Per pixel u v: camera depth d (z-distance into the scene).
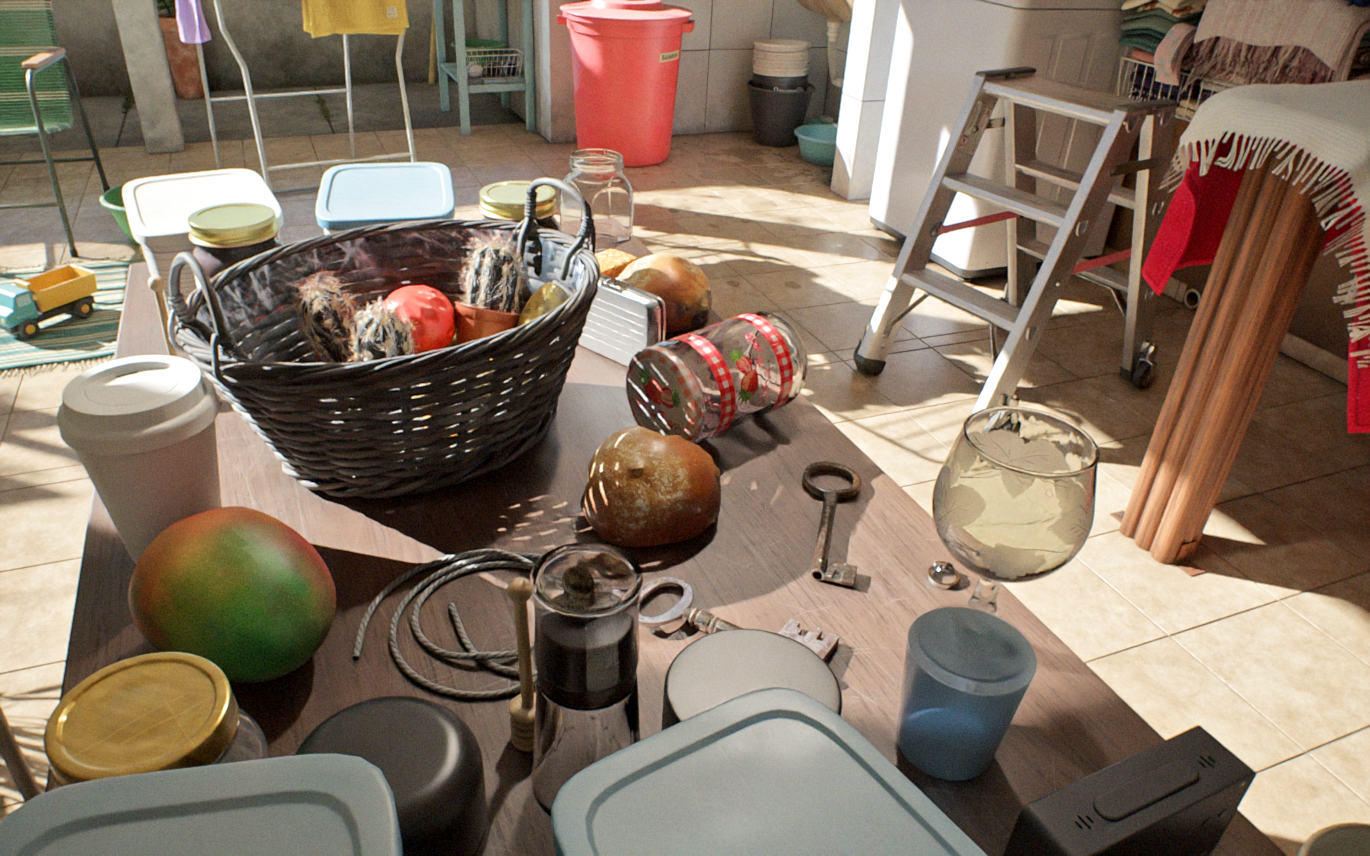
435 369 0.625
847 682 0.571
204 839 0.252
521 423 0.734
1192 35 2.627
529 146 4.482
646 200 3.860
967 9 2.962
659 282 0.953
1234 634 1.792
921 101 3.247
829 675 0.489
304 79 5.362
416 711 0.457
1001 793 0.506
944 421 2.438
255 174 1.023
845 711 0.551
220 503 0.640
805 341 2.804
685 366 0.734
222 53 5.145
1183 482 1.879
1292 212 1.581
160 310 0.775
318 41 5.291
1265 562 1.987
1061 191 3.171
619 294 0.869
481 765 0.447
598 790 0.372
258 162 4.107
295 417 0.631
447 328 0.777
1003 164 3.025
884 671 0.580
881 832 0.363
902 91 3.332
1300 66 2.343
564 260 0.794
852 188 3.955
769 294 3.091
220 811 0.260
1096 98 2.233
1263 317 1.672
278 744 0.514
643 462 0.659
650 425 0.782
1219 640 1.777
